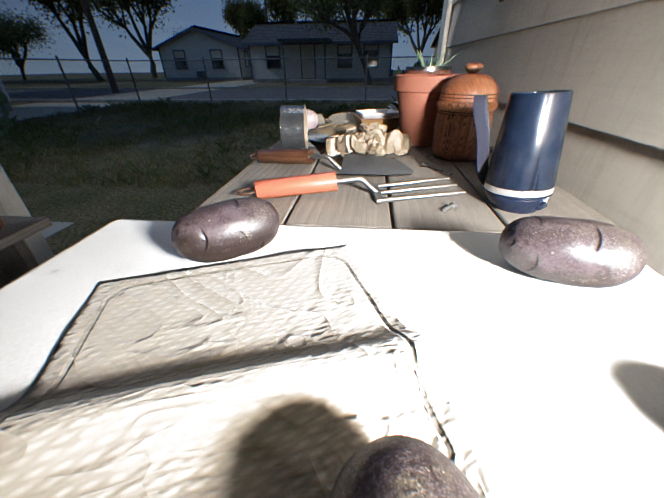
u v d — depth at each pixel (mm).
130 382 146
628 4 404
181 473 115
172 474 114
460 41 1145
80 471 112
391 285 216
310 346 164
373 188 436
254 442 122
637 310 192
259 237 233
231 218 220
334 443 124
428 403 137
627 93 398
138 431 119
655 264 349
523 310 193
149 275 227
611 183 421
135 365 158
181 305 199
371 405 134
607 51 439
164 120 6404
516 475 116
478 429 130
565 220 201
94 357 163
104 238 280
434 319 187
